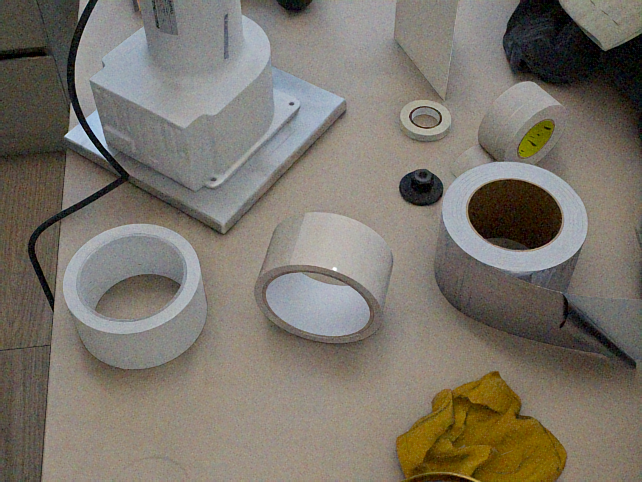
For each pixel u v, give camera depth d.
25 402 1.550
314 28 0.892
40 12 1.645
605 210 0.736
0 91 1.753
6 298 1.694
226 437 0.606
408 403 0.622
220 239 0.717
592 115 0.810
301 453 0.598
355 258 0.593
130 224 0.664
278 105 0.790
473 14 0.907
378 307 0.603
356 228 0.607
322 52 0.868
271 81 0.750
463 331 0.660
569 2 0.767
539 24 0.844
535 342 0.654
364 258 0.598
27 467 1.472
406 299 0.679
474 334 0.658
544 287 0.627
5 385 1.572
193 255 0.645
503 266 0.609
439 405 0.612
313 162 0.772
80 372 0.638
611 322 0.611
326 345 0.653
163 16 0.657
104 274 0.671
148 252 0.672
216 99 0.692
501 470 0.585
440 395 0.617
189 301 0.619
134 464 0.593
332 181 0.758
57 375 0.637
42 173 1.904
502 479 0.577
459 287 0.651
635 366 0.638
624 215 0.732
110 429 0.610
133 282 0.690
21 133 1.893
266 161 0.753
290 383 0.632
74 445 0.602
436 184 0.749
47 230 1.802
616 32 0.724
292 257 0.591
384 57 0.863
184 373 0.638
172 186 0.735
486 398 0.614
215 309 0.673
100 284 0.673
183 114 0.682
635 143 0.786
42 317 1.666
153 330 0.607
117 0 0.924
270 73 0.740
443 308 0.673
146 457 0.596
